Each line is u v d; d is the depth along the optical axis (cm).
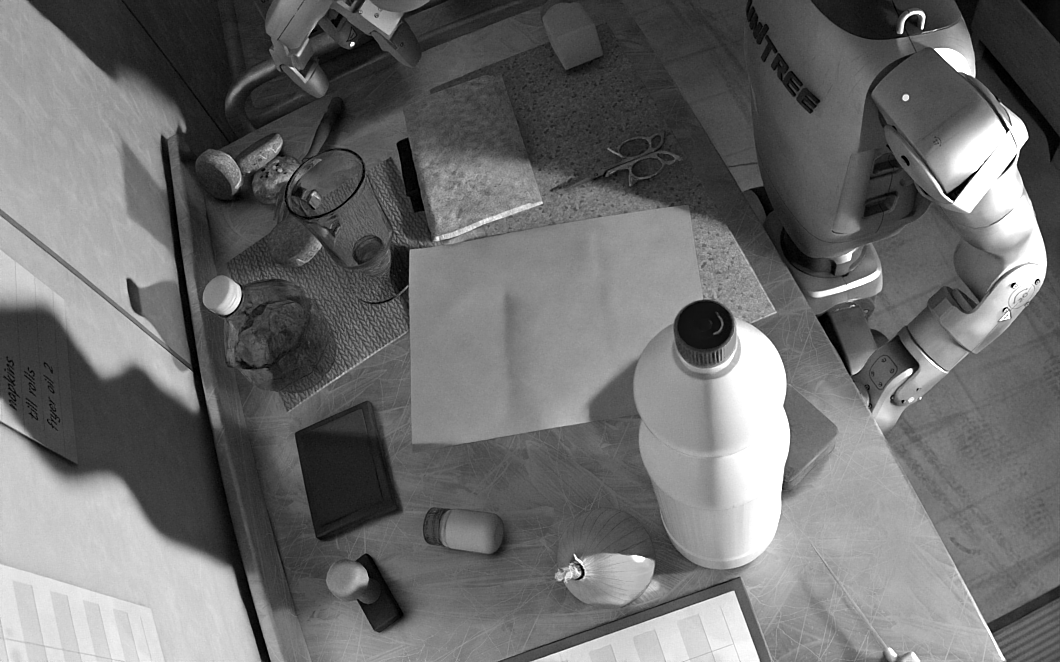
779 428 51.4
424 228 75.1
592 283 74.4
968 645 68.5
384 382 71.3
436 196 75.2
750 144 182.5
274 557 65.5
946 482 164.7
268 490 68.3
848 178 64.3
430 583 67.2
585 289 74.2
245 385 70.6
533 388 71.6
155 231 65.3
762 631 67.9
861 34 52.5
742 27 192.5
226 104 77.9
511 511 69.1
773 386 44.2
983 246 63.8
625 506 69.7
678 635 66.9
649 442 50.8
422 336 72.4
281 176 73.9
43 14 53.3
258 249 74.0
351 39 61.3
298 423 70.0
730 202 77.6
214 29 104.6
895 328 172.4
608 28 82.8
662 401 43.0
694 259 75.5
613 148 78.0
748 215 77.3
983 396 169.8
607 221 76.1
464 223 74.8
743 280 75.3
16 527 35.3
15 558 34.5
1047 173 185.6
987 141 52.8
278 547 67.1
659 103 80.4
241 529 62.3
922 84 52.1
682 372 41.4
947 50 53.0
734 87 186.9
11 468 36.3
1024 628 158.0
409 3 48.0
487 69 80.7
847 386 73.4
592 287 74.3
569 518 69.2
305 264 73.7
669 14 192.7
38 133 48.3
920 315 75.1
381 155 77.6
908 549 70.2
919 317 75.0
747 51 63.1
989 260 68.6
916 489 164.0
